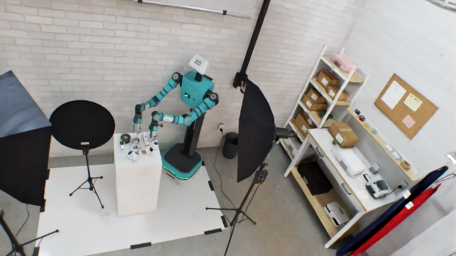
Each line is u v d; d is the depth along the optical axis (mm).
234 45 2895
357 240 2802
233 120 3713
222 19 2629
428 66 2521
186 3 2232
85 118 2136
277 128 2033
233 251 2794
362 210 2644
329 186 3526
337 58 3256
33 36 2047
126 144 2399
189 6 2258
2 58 2064
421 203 2443
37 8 1929
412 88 2671
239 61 3069
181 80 2537
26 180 1288
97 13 2135
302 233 3223
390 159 2959
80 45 2256
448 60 2354
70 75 2402
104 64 2471
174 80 2561
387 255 2989
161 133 3374
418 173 2656
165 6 2327
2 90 1287
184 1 2213
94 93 2634
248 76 3274
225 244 2831
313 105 3660
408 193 2321
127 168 2234
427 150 2566
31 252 2168
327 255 3073
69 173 2869
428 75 2526
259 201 3419
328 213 3304
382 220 2554
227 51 2915
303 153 3816
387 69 2946
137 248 2508
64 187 2724
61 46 2192
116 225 2611
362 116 3206
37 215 2414
